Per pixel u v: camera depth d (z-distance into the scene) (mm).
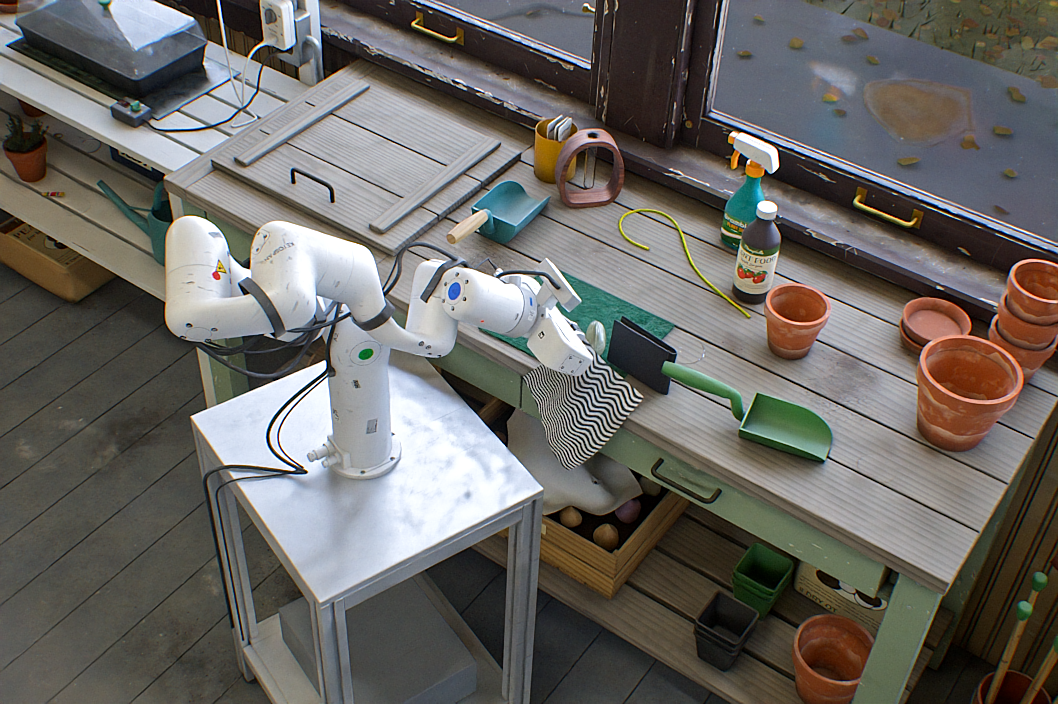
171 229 1758
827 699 2424
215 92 2887
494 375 2308
